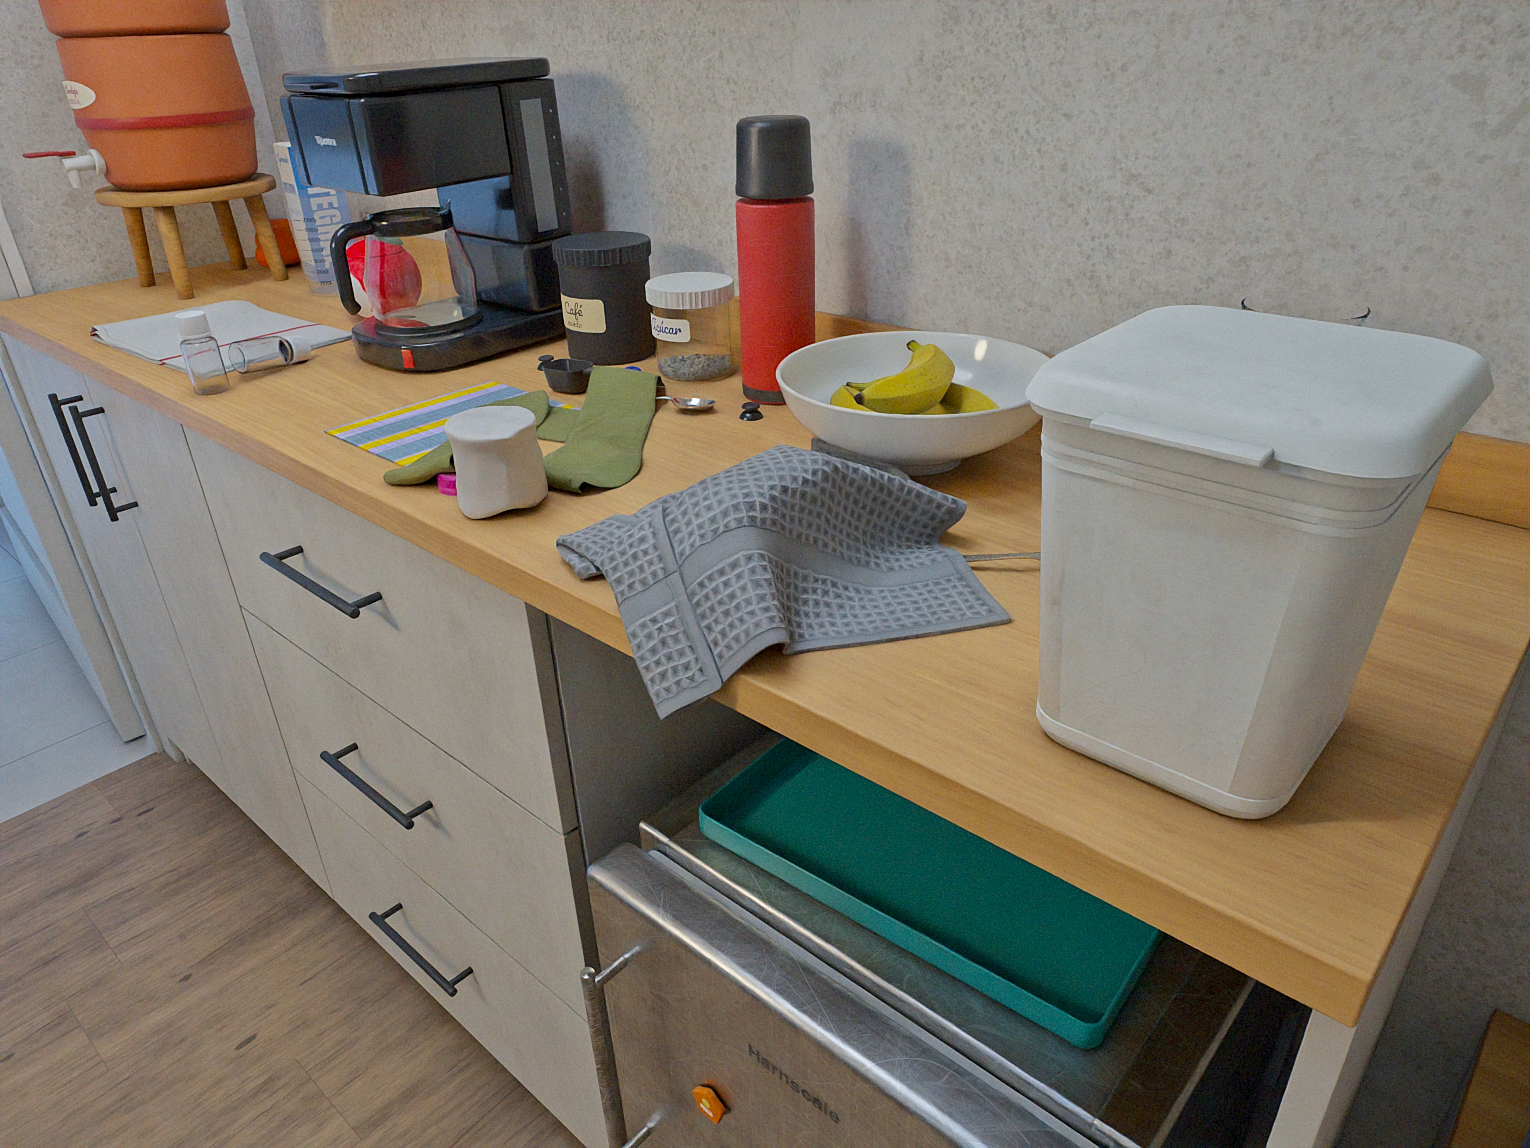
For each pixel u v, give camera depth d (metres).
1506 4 0.664
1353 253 0.774
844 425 0.801
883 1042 0.709
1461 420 0.420
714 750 1.057
